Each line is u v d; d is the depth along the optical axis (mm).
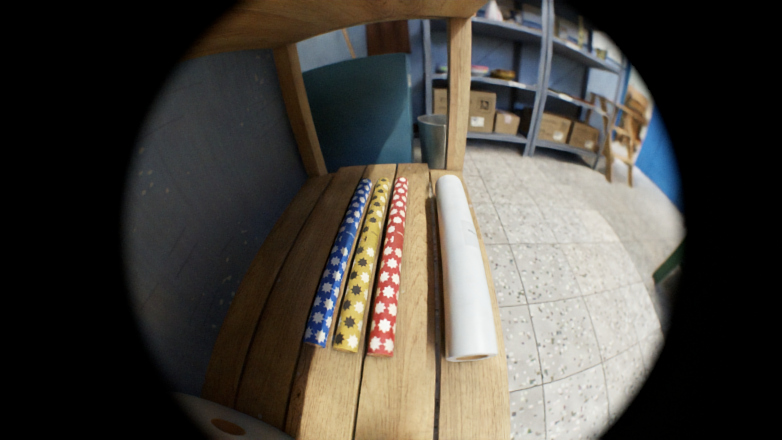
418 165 744
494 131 1204
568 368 339
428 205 562
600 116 1098
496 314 326
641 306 367
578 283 517
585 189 927
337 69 551
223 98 301
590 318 421
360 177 708
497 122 1149
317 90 609
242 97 366
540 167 1112
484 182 978
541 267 588
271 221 587
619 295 435
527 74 1074
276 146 574
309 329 289
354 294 336
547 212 787
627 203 816
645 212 739
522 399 319
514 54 975
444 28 856
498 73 900
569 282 527
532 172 1059
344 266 403
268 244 495
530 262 609
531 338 430
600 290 475
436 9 275
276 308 356
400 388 251
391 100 644
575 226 709
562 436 206
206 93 242
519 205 832
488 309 269
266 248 484
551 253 624
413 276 402
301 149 669
